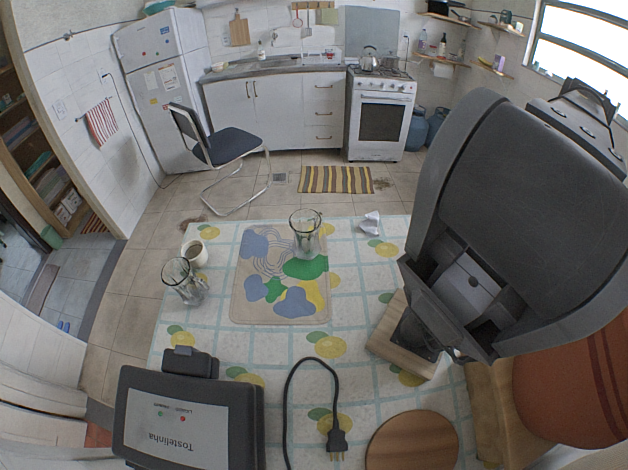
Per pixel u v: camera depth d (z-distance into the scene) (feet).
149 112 5.132
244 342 1.326
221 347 1.298
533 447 0.467
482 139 0.186
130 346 3.368
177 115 4.244
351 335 1.347
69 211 5.556
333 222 1.974
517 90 3.869
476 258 0.397
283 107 5.907
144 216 5.755
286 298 1.526
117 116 4.400
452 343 0.330
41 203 4.050
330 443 0.884
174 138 5.875
